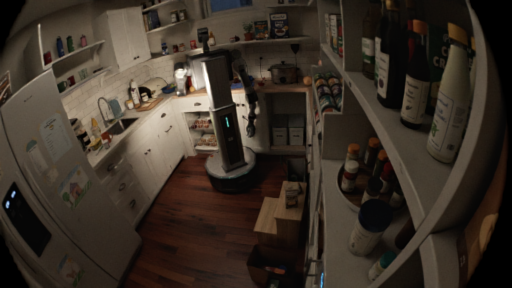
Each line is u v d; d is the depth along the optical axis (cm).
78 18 139.3
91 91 181.9
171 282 139.1
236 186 214.1
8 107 46.8
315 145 139.8
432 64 25.8
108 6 177.8
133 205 177.9
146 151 204.9
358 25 49.2
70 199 97.9
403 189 21.2
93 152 154.7
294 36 215.7
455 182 10.3
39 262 54.5
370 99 39.2
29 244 51.7
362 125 66.5
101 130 195.4
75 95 160.2
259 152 273.7
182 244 172.9
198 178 250.9
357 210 52.5
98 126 187.8
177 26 235.9
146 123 204.4
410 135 26.7
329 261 43.8
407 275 18.9
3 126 45.5
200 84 175.9
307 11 196.8
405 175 21.0
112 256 126.6
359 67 56.3
